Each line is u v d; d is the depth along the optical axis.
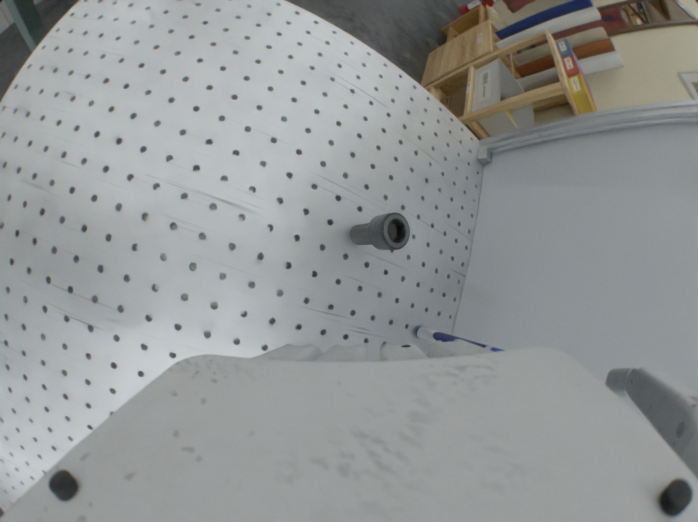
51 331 0.116
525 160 0.300
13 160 0.078
